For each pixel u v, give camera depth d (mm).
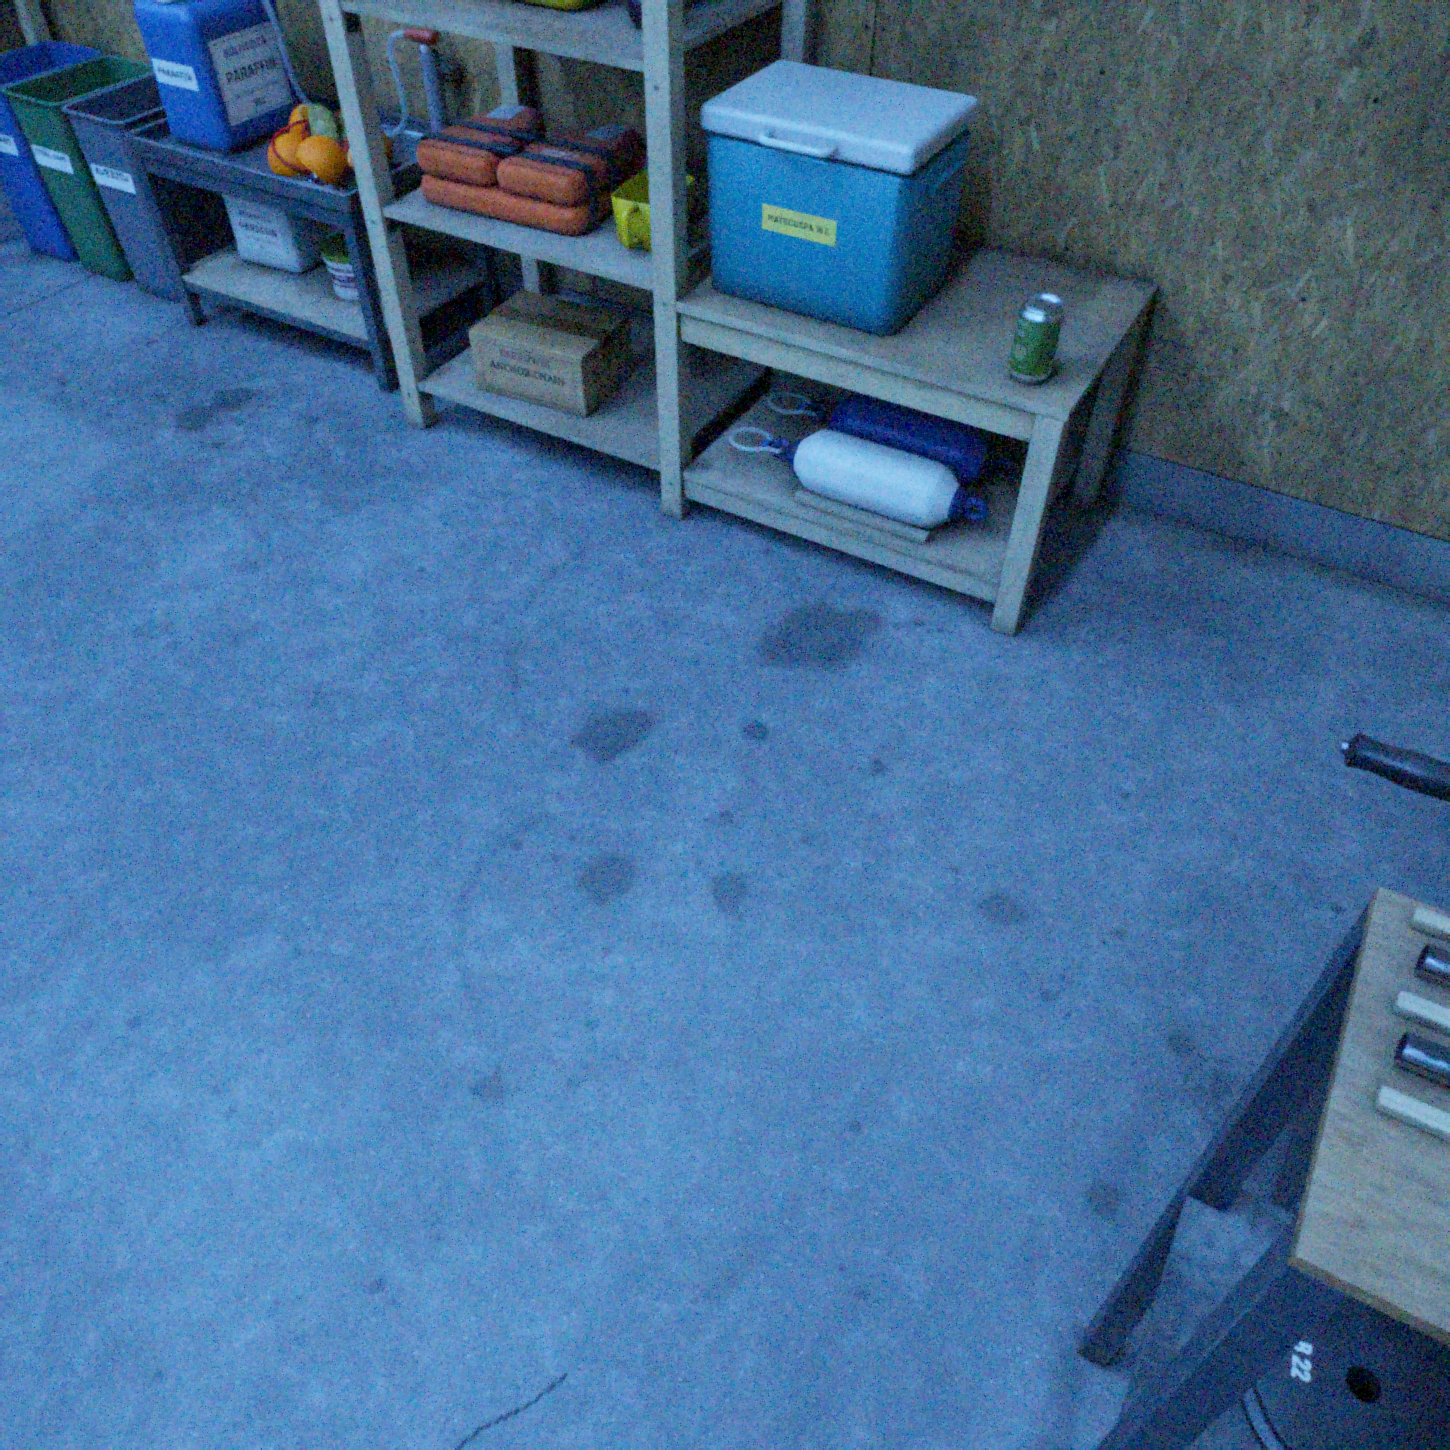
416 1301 1294
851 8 2026
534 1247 1336
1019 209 2097
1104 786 1836
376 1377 1240
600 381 2368
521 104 2427
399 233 2260
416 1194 1376
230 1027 1525
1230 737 1913
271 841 1740
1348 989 738
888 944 1626
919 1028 1536
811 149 1725
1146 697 1977
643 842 1747
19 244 3143
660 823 1773
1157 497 2315
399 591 2148
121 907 1654
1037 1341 1273
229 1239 1338
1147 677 2011
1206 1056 1513
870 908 1668
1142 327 2089
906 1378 1246
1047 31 1898
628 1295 1301
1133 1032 1536
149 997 1554
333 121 2464
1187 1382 696
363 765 1848
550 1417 1216
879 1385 1241
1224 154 1881
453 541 2254
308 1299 1294
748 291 1980
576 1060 1498
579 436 2316
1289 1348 614
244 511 2314
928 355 1871
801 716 1935
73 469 2408
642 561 2218
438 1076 1481
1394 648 2071
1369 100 1742
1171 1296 915
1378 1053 634
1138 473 2303
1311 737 1916
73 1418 1210
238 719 1915
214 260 2804
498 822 1770
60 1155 1404
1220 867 1727
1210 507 2273
